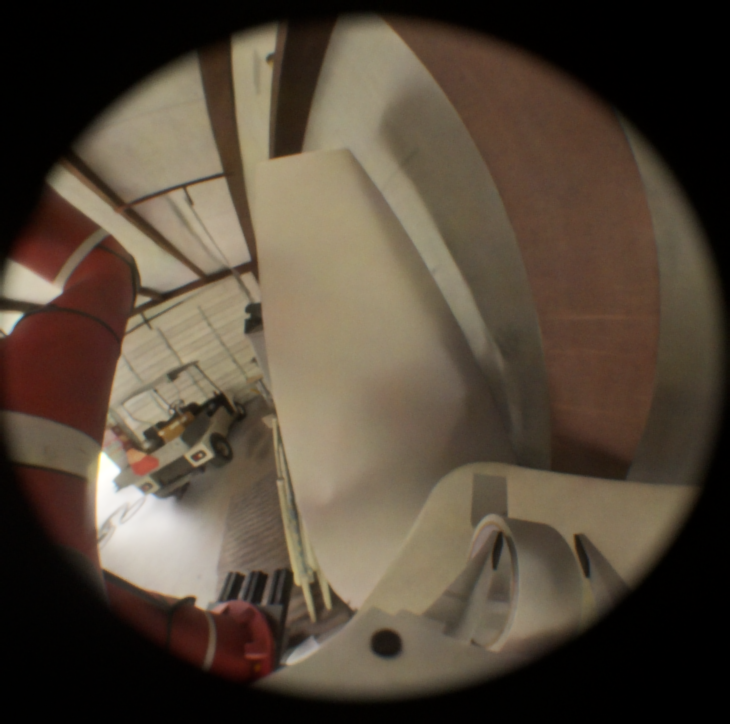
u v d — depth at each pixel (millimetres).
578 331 229
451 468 654
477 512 154
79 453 78
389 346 586
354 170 569
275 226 489
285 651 460
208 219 2649
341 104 534
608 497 190
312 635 552
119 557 1249
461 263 611
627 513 158
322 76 482
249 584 272
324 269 531
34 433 56
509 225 426
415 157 496
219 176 1801
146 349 4120
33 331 76
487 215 454
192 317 4505
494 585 104
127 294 173
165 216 2103
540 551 74
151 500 2245
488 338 692
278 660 153
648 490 160
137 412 4119
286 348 494
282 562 954
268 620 200
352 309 553
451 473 375
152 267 2999
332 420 526
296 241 507
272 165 485
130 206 1477
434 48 128
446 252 633
